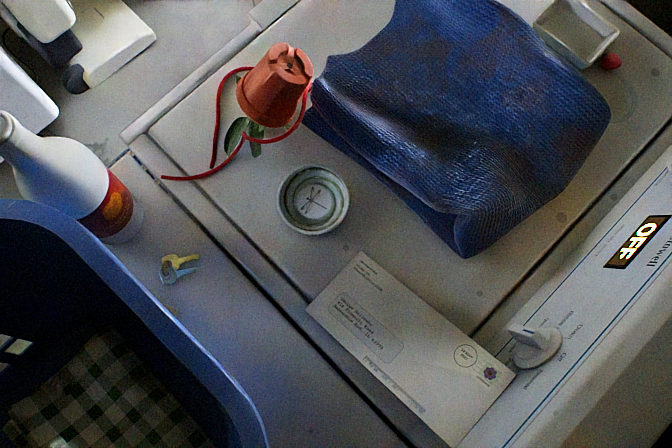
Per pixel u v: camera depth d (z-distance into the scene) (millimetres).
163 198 751
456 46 787
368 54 791
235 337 707
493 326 714
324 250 732
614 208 751
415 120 759
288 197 737
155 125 773
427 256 731
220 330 709
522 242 738
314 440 677
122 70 1817
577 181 760
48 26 1544
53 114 1706
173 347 449
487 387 613
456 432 599
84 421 666
